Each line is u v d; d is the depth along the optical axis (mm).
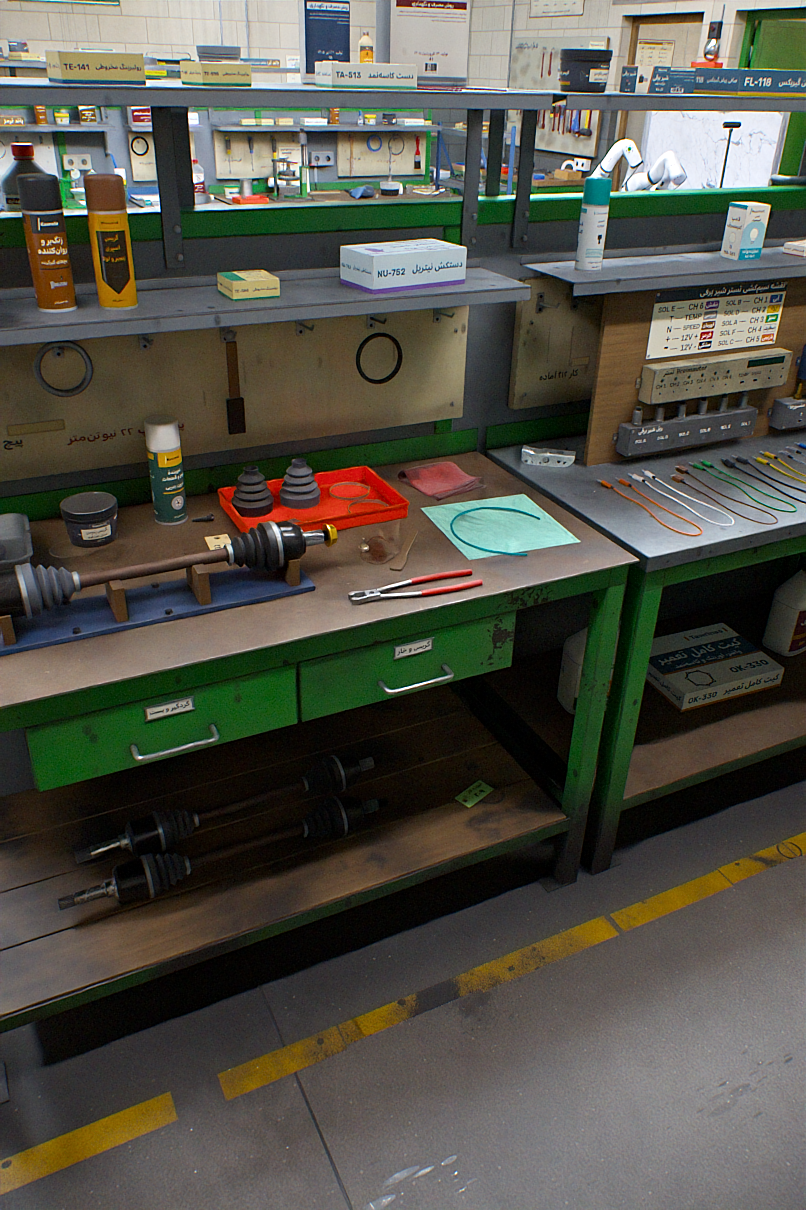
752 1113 1756
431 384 2123
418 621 1642
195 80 1560
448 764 2274
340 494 2028
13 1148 1666
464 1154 1677
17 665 1437
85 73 1451
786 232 2424
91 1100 1746
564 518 1959
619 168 7885
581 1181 1641
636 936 2109
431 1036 1879
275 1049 1846
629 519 1962
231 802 2061
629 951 2072
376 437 2163
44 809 2103
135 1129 1700
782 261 2192
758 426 2417
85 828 2055
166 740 1525
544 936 2102
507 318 2172
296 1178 1633
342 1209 1591
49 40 7716
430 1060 1833
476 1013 1927
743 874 2280
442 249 1809
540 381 2253
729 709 2500
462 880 2241
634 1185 1637
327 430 2059
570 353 2254
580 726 2009
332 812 2010
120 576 1537
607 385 2134
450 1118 1733
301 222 1856
